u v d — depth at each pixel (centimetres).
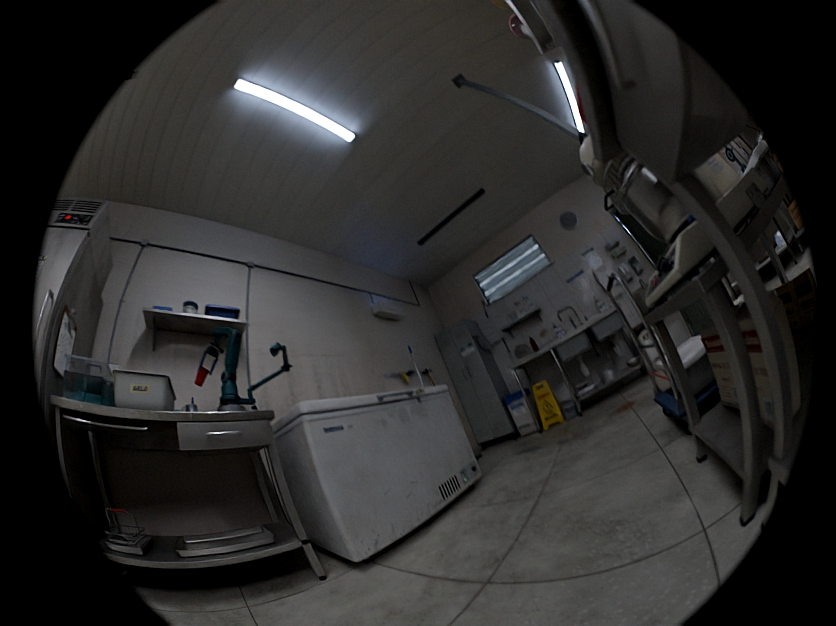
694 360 55.3
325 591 49.1
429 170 221.3
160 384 55.6
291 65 76.3
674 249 30.0
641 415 112.4
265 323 172.1
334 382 197.6
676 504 28.6
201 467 83.3
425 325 364.8
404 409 140.6
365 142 169.0
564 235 292.7
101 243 35.9
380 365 251.3
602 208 254.6
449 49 98.0
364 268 322.9
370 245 295.3
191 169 104.1
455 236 336.1
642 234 199.3
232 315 133.7
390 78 117.0
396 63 104.6
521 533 68.0
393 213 261.1
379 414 124.9
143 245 90.7
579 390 246.0
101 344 48.8
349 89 116.2
